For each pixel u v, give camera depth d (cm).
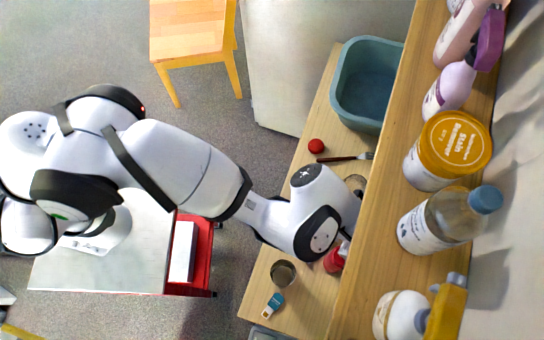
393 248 63.1
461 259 62.5
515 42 73.6
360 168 111.1
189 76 228.9
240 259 189.0
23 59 232.9
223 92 224.8
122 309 180.0
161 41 181.9
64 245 104.5
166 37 182.8
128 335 175.9
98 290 101.0
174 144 49.5
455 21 66.7
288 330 94.9
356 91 120.4
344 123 114.1
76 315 179.0
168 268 106.4
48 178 46.6
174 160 49.0
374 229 64.3
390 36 119.8
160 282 101.8
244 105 221.6
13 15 245.5
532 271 46.0
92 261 103.8
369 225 64.5
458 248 63.2
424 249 55.9
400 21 112.9
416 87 74.8
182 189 50.5
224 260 188.8
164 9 189.2
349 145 113.9
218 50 180.0
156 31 184.1
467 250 63.0
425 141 56.3
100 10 247.6
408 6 107.0
